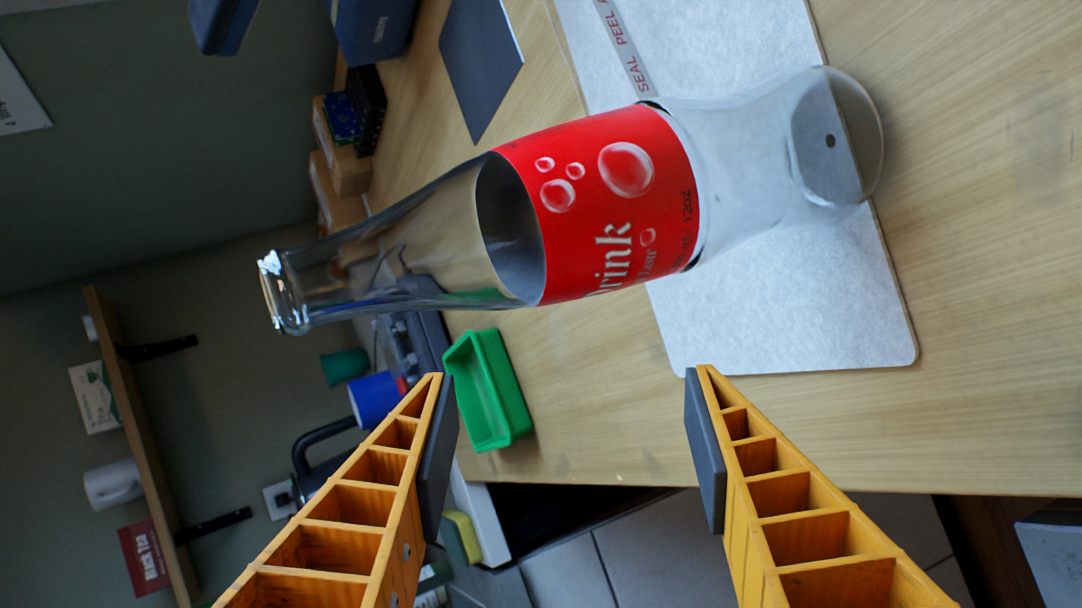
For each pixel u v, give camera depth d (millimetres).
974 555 1485
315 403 1702
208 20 626
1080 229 223
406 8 669
